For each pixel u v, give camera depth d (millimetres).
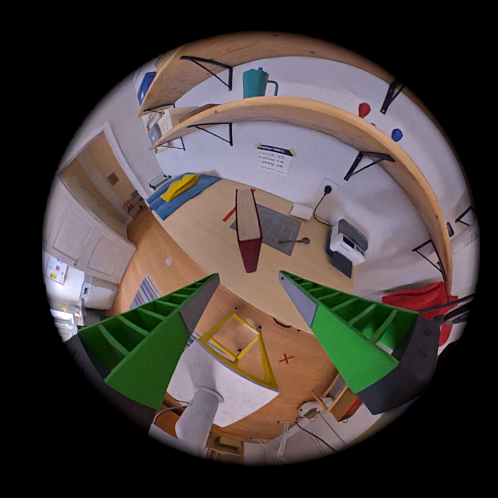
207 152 480
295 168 375
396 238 242
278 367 645
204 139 384
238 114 133
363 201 289
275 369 630
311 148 260
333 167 274
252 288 303
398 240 236
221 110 90
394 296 333
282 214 476
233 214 449
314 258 376
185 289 51
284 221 453
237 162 485
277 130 250
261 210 475
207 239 372
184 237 366
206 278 73
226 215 443
